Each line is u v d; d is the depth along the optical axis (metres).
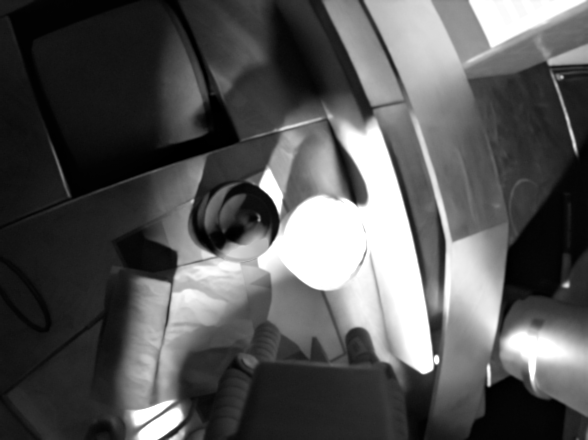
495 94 0.349
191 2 0.370
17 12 0.398
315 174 0.392
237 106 0.388
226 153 0.399
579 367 0.210
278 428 0.070
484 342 0.330
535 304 0.292
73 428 0.472
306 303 0.414
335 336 0.417
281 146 0.391
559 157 0.344
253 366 0.161
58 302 0.446
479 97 0.355
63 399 0.466
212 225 0.249
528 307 0.298
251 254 0.249
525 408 1.225
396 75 0.261
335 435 0.065
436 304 0.398
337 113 0.351
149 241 0.421
